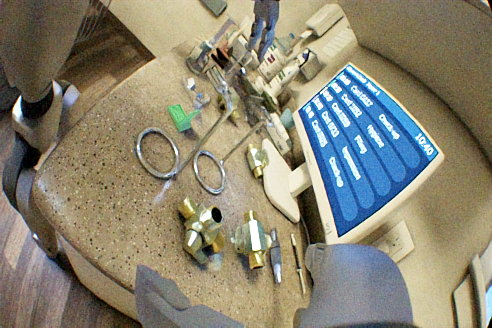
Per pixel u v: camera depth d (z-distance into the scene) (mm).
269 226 345
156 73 280
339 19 1085
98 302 542
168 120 257
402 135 241
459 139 187
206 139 185
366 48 675
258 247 215
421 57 285
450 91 200
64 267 454
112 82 1180
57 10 80
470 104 121
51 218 84
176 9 1390
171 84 302
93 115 153
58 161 102
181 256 178
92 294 536
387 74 507
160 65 299
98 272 168
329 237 287
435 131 271
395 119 267
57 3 73
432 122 287
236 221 277
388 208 218
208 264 200
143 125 213
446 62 174
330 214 310
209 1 1340
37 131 155
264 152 373
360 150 318
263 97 708
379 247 291
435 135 269
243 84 545
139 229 153
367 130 322
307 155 446
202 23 1480
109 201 138
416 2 181
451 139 214
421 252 214
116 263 119
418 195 274
